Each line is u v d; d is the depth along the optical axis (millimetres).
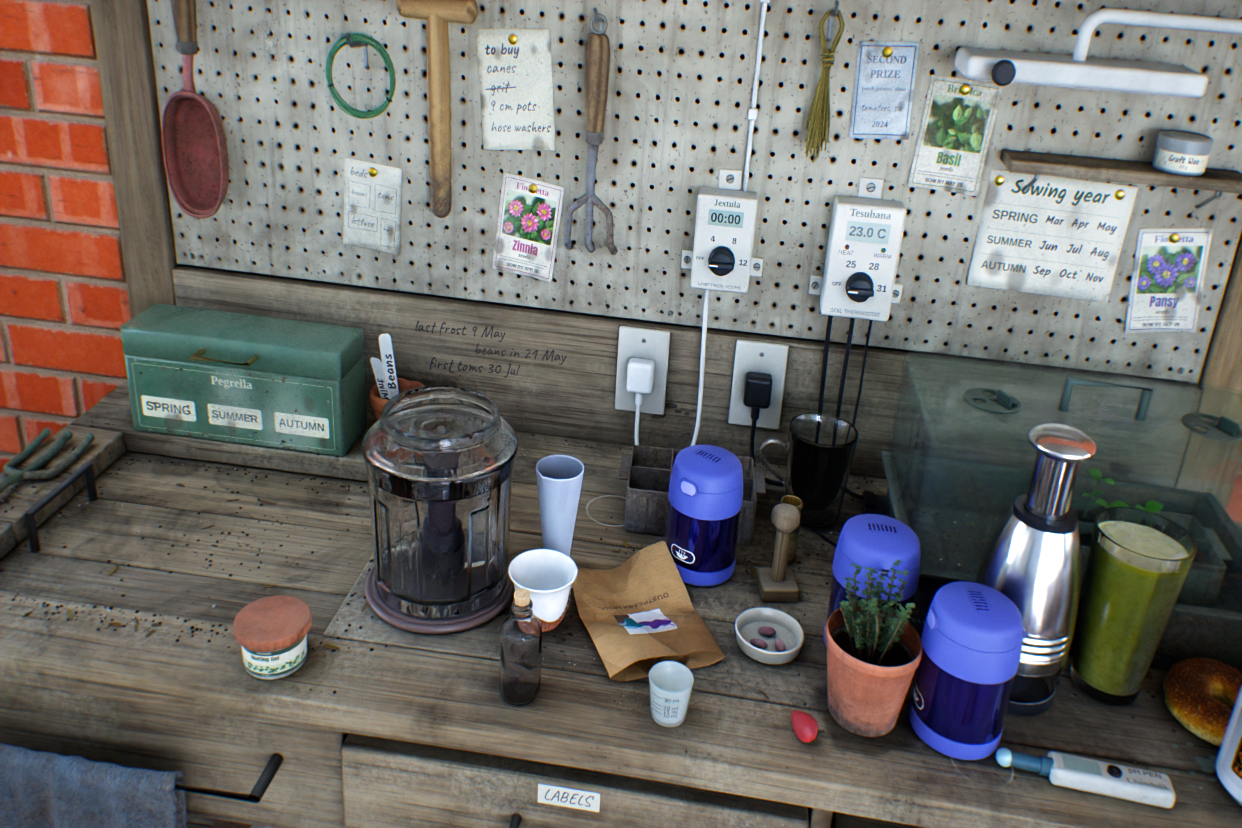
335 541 1242
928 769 938
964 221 1277
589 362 1402
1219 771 940
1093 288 1283
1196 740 997
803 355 1356
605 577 1145
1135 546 992
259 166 1376
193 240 1428
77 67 1400
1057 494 946
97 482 1326
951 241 1288
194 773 1052
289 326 1366
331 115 1337
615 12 1243
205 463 1383
